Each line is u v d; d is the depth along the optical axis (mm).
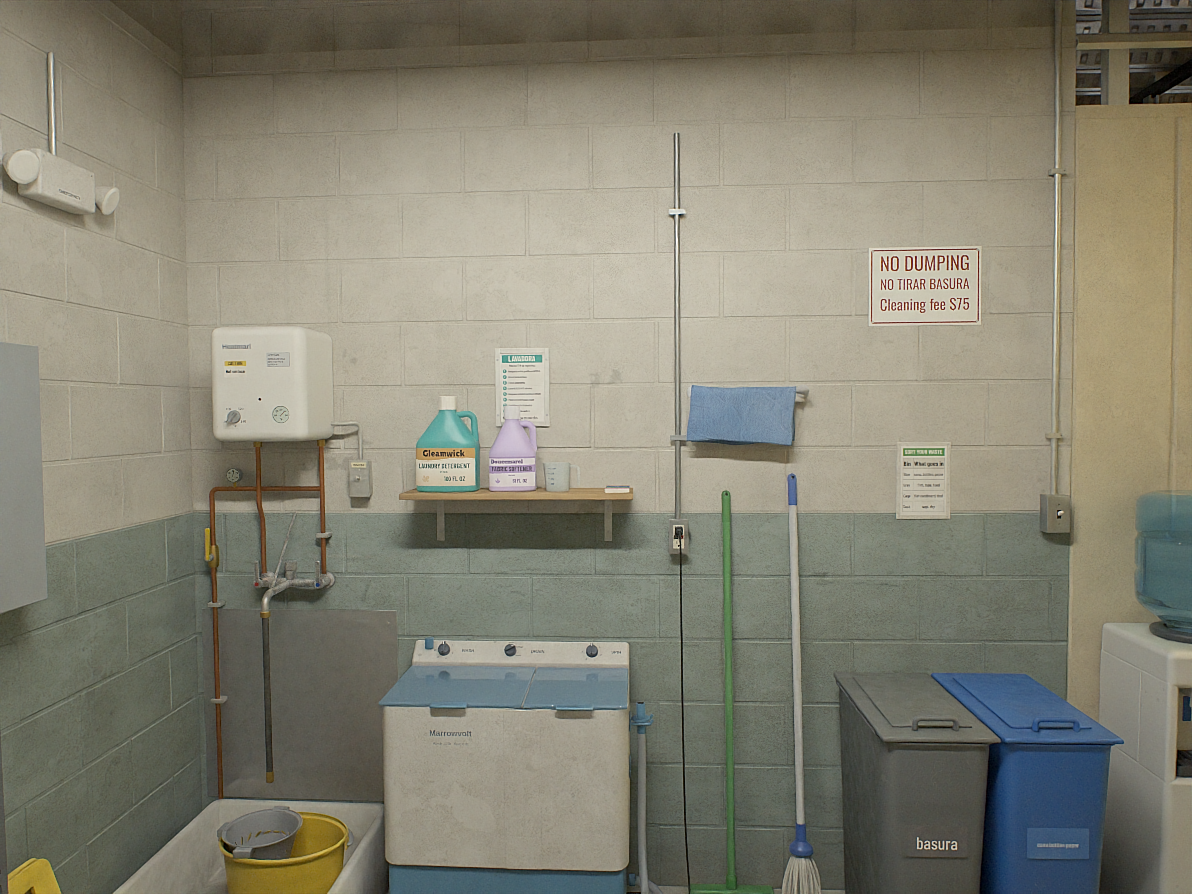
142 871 2227
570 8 2487
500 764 2152
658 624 2550
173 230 2520
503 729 2147
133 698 2305
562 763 2141
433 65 2524
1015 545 2469
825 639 2519
